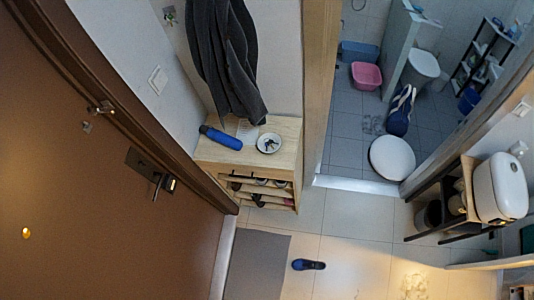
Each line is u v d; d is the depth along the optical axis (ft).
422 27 5.105
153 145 2.465
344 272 5.343
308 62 2.301
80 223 1.666
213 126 3.435
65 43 0.835
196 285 4.600
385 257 5.361
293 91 2.881
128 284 2.442
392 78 5.800
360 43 7.050
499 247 4.884
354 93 7.061
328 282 5.299
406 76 6.463
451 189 3.869
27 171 0.972
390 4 5.118
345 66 7.530
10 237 0.786
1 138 0.631
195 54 1.854
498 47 4.296
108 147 1.970
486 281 4.719
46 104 1.038
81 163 1.619
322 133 4.322
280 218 5.906
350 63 7.570
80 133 1.535
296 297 5.241
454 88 6.846
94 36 1.100
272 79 2.714
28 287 0.911
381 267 5.291
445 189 3.882
